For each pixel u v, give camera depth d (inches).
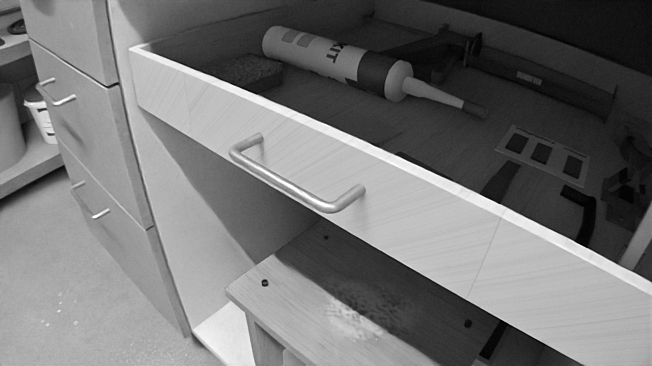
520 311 9.10
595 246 11.35
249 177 28.06
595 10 20.47
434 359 18.57
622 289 6.96
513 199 13.18
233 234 29.32
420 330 19.95
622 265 8.92
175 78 14.91
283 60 21.46
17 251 40.74
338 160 11.04
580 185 13.94
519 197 13.28
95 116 20.33
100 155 22.85
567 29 22.32
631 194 12.63
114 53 17.03
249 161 11.53
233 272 31.27
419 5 26.73
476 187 13.65
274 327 19.92
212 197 26.02
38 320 33.76
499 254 8.86
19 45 38.60
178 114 16.00
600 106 18.27
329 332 19.81
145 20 17.14
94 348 32.40
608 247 11.30
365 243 24.87
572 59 21.42
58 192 50.04
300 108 17.81
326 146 11.10
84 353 31.80
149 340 33.90
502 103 19.45
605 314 7.45
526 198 13.25
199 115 14.89
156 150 21.03
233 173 26.63
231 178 26.68
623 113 20.22
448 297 21.64
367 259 23.83
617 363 7.63
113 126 18.76
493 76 22.49
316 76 20.83
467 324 19.90
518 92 20.85
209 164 24.60
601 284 7.28
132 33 16.93
